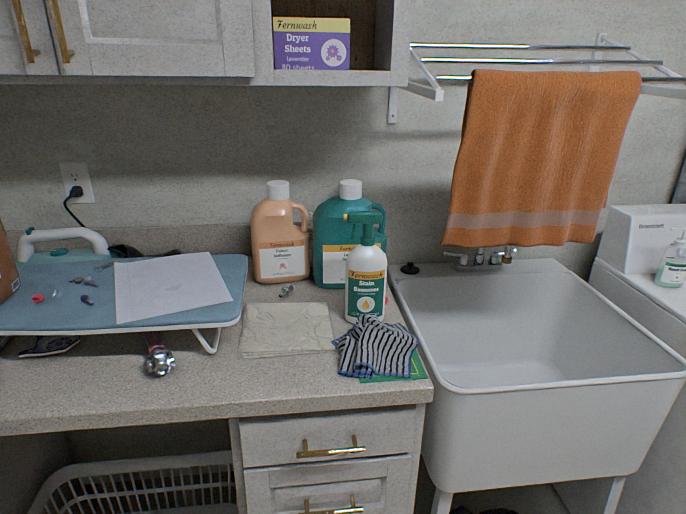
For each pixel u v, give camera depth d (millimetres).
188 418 820
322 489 966
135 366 905
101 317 871
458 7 1206
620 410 1024
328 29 991
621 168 1455
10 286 923
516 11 1227
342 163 1337
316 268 1184
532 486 1723
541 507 1645
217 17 865
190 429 1669
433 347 1484
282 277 1222
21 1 814
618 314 1239
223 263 1094
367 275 995
